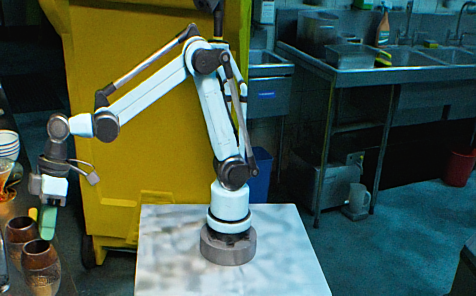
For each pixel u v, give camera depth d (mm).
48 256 1118
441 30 3866
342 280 2862
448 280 2990
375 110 3327
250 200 3258
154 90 1105
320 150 3493
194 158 2356
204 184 2426
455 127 4546
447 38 3855
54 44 6161
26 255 1100
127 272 2688
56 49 5987
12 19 6115
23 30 6583
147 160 2355
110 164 2360
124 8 2010
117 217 2485
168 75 1100
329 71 2755
